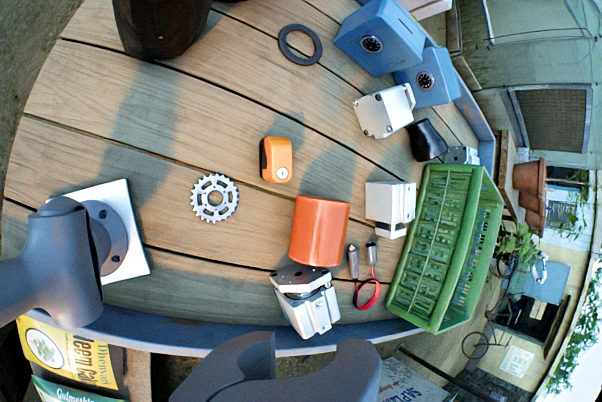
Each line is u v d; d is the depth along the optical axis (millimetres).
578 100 1163
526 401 2850
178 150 286
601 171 2684
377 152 471
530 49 1171
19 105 421
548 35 881
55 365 278
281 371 1386
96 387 410
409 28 308
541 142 2302
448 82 389
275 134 355
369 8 301
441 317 414
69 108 187
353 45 364
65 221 124
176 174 289
